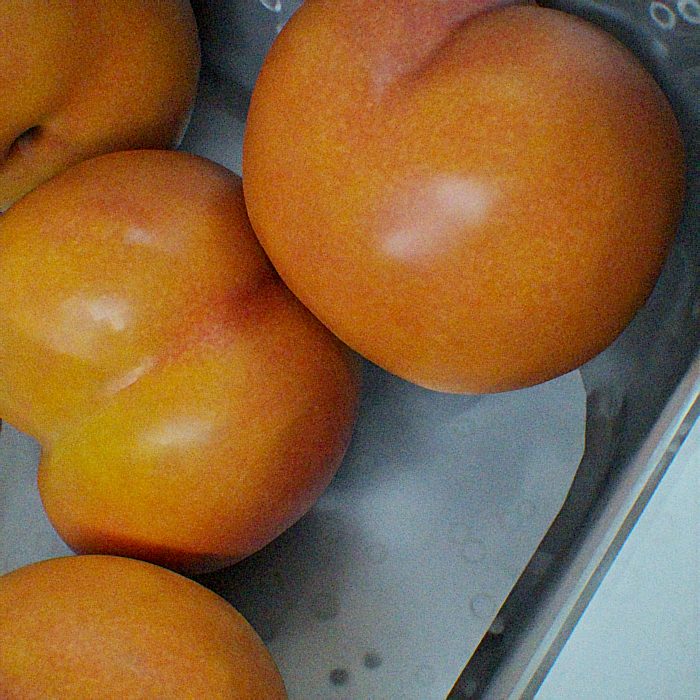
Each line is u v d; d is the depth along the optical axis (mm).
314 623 446
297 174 368
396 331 369
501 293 358
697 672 267
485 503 459
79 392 394
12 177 448
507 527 457
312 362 398
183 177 403
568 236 355
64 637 363
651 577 272
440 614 448
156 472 390
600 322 373
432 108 354
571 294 362
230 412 388
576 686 266
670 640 268
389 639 445
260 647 390
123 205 395
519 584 451
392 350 375
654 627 269
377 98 361
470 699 436
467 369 373
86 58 421
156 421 388
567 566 372
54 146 440
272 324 397
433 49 367
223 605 390
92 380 392
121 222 392
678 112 403
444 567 452
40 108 421
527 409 469
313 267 372
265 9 464
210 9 478
